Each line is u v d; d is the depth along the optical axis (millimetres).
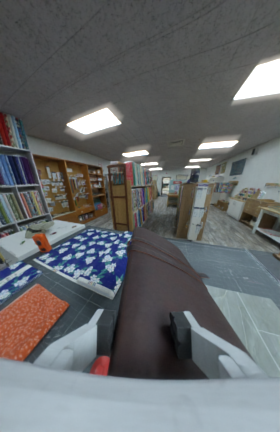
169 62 955
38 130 2080
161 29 705
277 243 2130
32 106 1396
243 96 1339
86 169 3499
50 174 2561
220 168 6162
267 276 478
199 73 1064
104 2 582
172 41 780
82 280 450
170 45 808
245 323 311
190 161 6102
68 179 2867
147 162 6338
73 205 3178
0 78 944
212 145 3419
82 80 1105
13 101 1245
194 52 859
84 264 608
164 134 2679
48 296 411
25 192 1862
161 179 10564
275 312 329
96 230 1075
